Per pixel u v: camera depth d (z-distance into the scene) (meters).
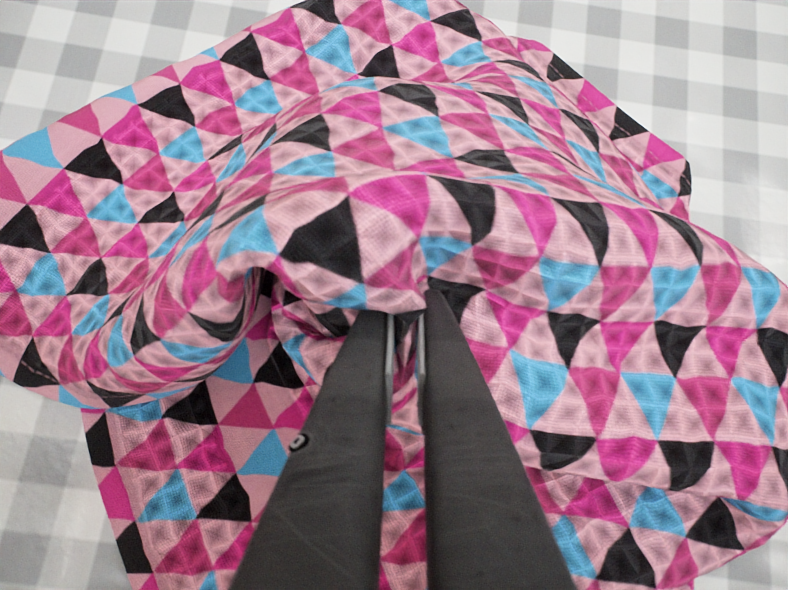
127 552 0.180
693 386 0.155
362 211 0.105
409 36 0.214
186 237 0.144
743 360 0.161
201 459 0.188
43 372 0.188
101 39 0.226
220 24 0.231
